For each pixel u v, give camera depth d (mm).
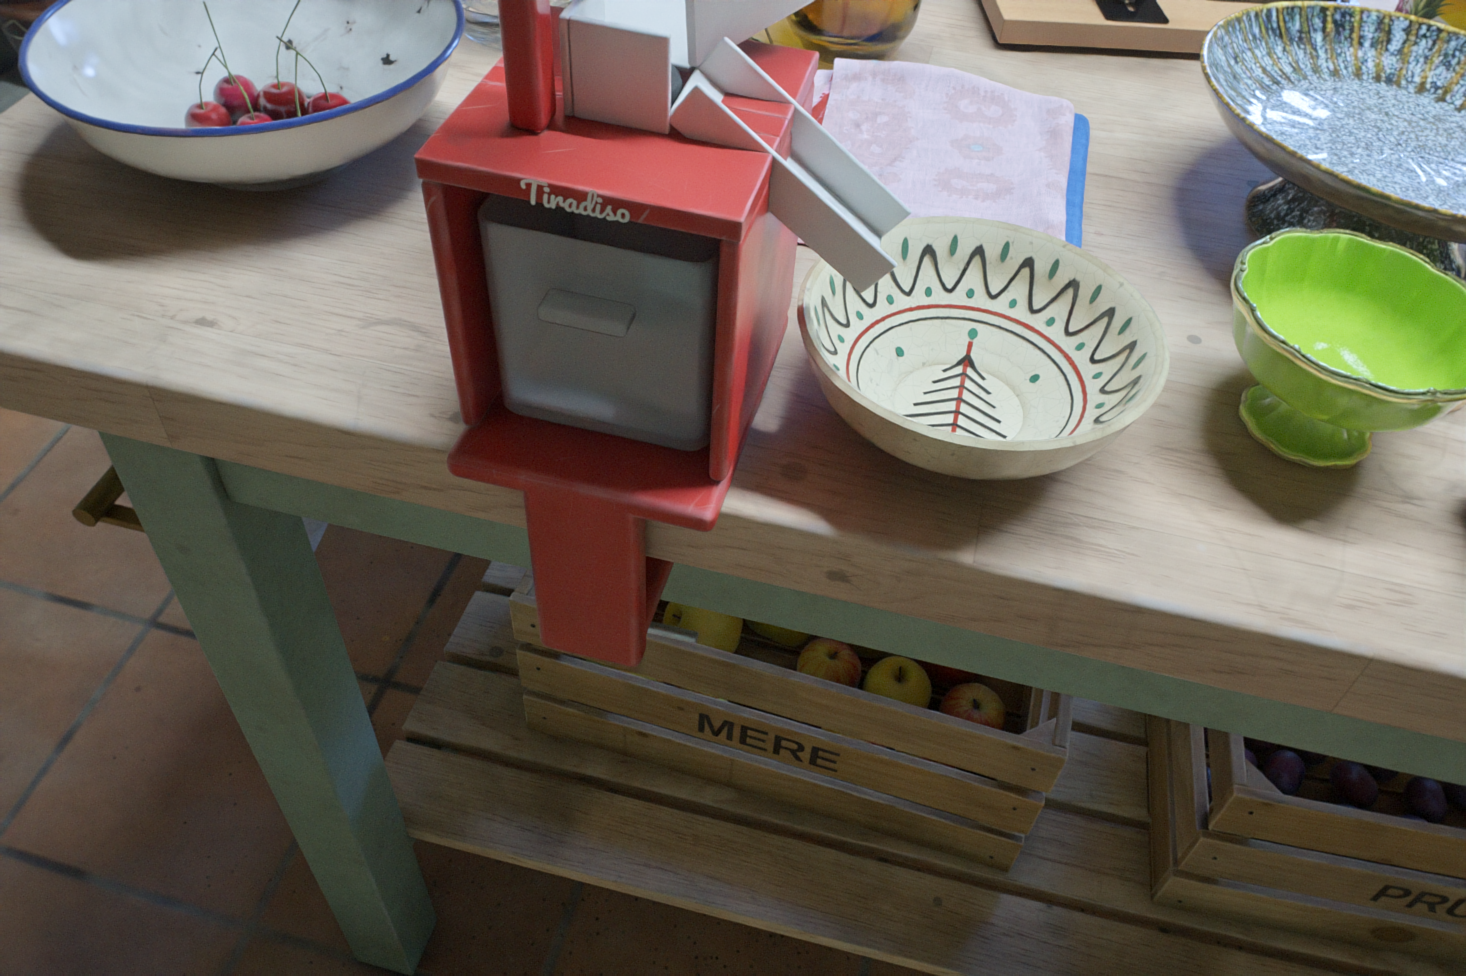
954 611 427
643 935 1159
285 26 539
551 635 473
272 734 801
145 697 1304
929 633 565
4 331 455
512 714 1096
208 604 693
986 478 397
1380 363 455
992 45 688
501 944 1143
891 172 564
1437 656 392
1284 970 975
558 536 425
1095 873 1026
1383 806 1081
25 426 1580
